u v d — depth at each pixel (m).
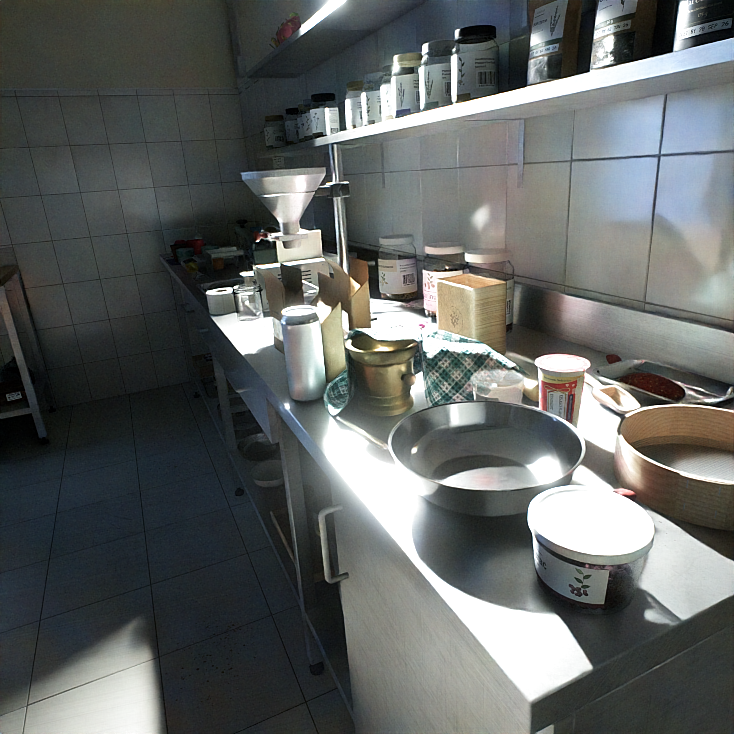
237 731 1.350
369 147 1.904
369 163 1.927
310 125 1.915
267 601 1.757
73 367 3.431
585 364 0.735
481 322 1.065
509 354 1.126
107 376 3.528
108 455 2.793
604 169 1.032
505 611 0.483
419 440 0.736
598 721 0.446
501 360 0.928
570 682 0.414
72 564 1.994
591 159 1.059
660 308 0.981
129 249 3.376
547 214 1.190
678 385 0.895
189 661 1.556
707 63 0.614
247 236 2.253
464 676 0.553
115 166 3.223
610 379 0.908
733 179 0.824
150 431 3.034
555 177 1.148
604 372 0.961
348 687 1.194
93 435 3.033
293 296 1.211
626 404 0.846
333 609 1.410
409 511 0.633
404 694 0.737
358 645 0.905
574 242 1.135
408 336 0.875
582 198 1.094
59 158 3.100
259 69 2.170
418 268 1.713
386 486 0.686
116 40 3.057
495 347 1.101
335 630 1.345
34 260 3.187
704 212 0.874
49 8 2.899
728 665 0.516
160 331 3.586
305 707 1.398
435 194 1.579
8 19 2.844
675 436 0.734
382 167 1.837
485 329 1.076
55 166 3.103
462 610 0.487
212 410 2.692
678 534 0.564
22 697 1.480
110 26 3.029
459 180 1.460
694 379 0.902
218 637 1.631
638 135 0.954
